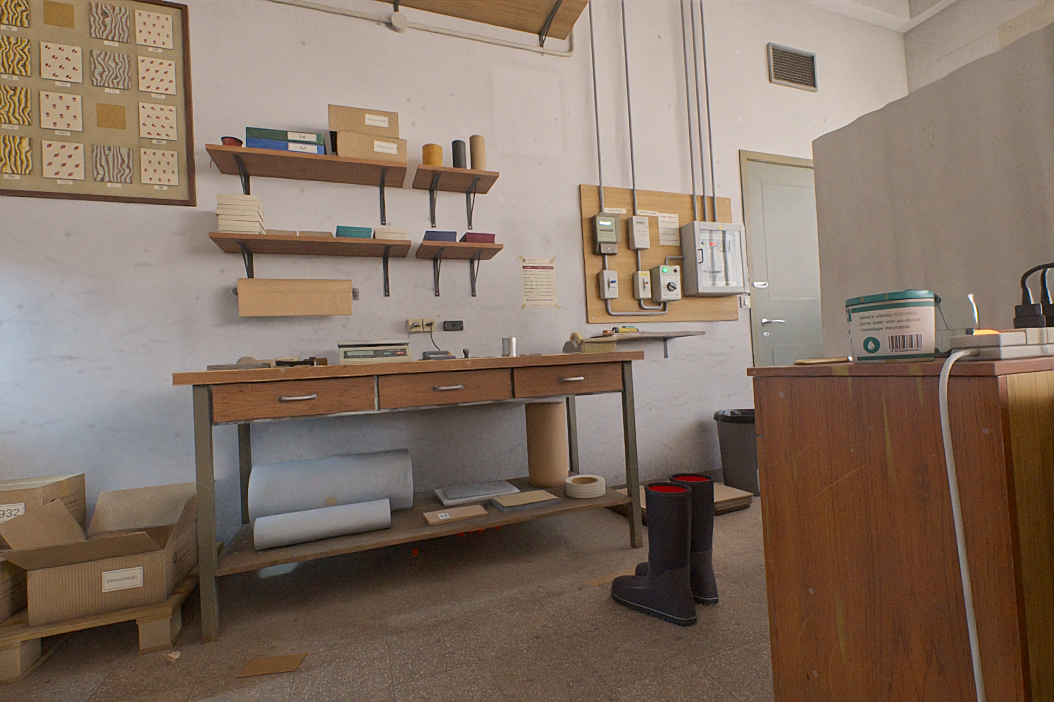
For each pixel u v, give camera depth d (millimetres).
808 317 3368
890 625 717
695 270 2864
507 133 2617
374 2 2393
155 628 1436
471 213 2470
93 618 1401
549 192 2691
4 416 1832
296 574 1951
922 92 1486
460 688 1194
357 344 1969
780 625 907
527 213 2638
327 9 2293
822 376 803
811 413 825
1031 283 1277
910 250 1531
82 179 1934
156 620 1439
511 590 1704
